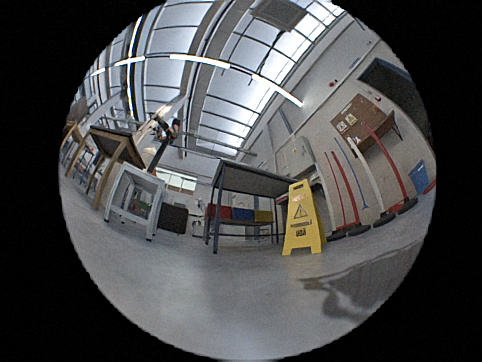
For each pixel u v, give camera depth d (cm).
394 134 39.7
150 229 45.6
